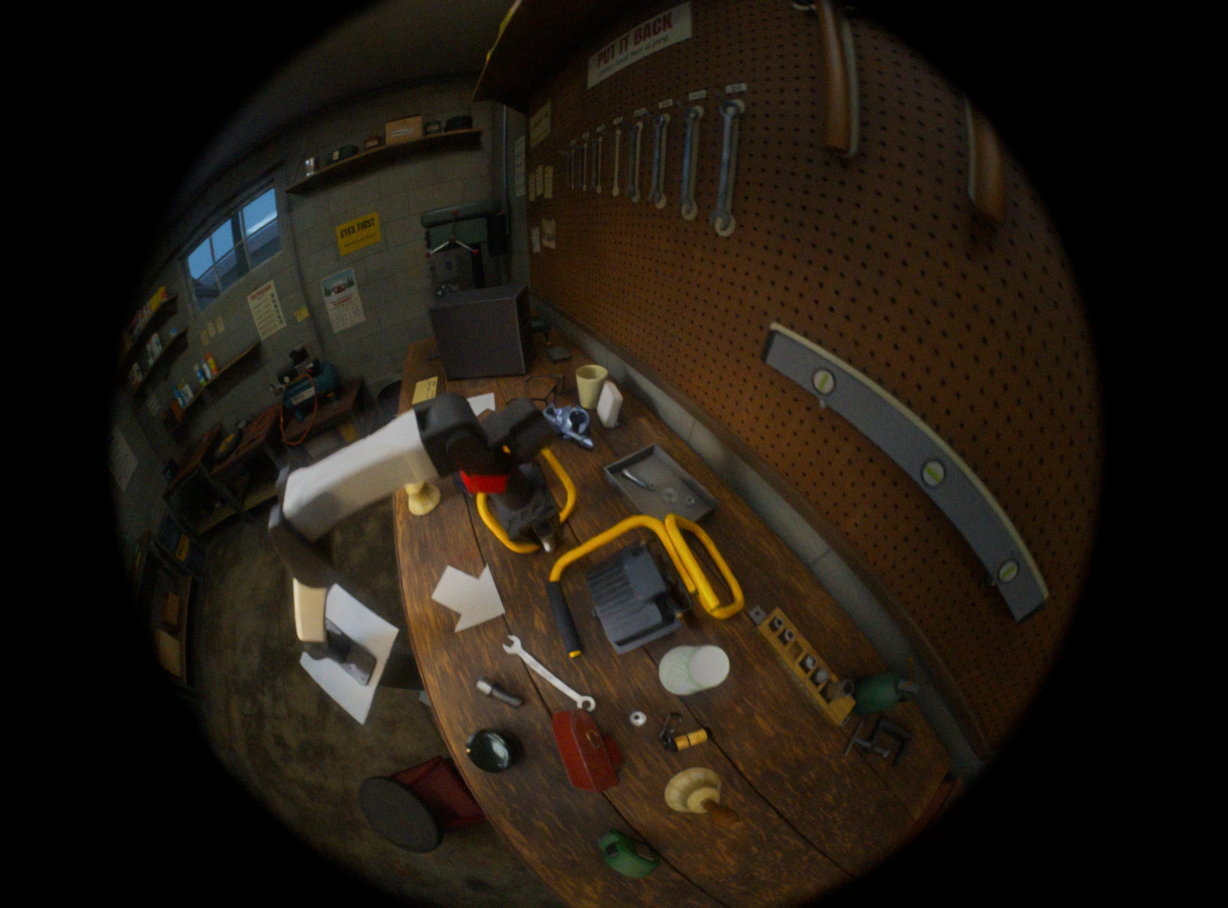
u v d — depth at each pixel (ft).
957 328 0.418
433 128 2.635
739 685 1.000
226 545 2.755
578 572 1.493
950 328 0.447
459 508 1.748
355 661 0.973
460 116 2.683
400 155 2.953
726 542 1.632
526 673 1.065
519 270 4.815
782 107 0.488
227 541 2.853
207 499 2.587
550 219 2.851
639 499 1.854
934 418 0.614
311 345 4.384
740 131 0.743
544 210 2.895
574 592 1.406
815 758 0.571
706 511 1.669
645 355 2.296
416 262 4.987
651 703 0.976
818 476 1.241
